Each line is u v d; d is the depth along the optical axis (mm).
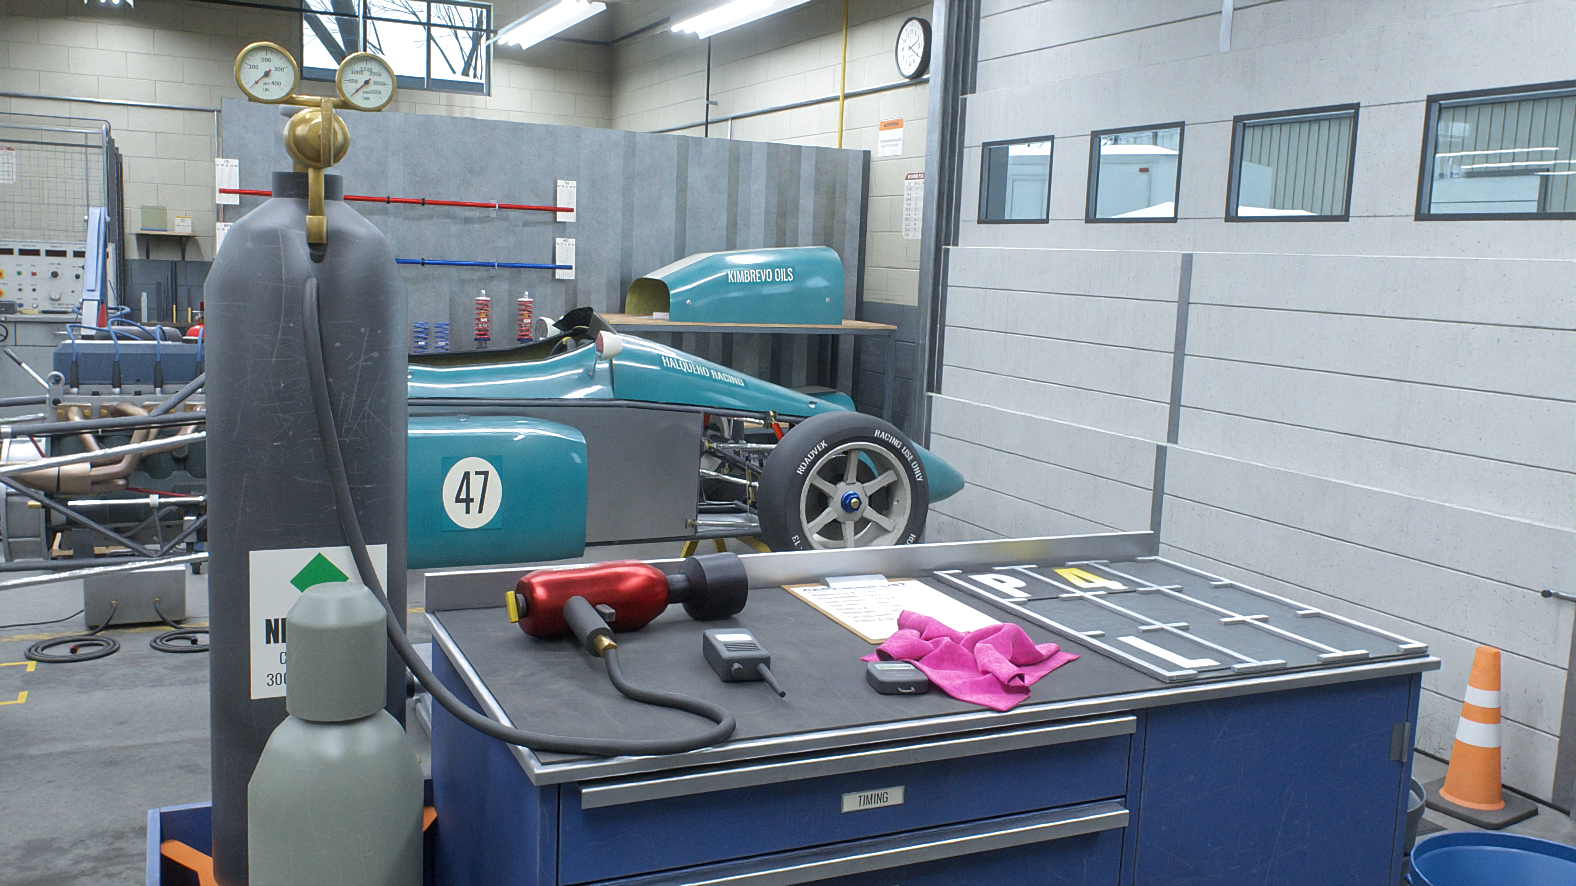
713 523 4191
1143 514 5394
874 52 7801
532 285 7132
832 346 7837
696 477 4207
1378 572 4352
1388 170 4410
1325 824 1818
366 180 6693
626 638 1758
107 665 4537
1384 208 4427
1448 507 4110
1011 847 1597
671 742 1356
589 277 7256
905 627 1785
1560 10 3860
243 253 1514
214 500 1560
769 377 7757
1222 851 1744
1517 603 3906
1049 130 6085
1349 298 4502
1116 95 5655
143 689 4316
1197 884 1733
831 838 1489
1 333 8271
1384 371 4378
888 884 1529
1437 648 4155
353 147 6662
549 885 1355
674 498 4183
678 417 4130
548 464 3692
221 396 1531
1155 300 5386
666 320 6762
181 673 4488
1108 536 2333
